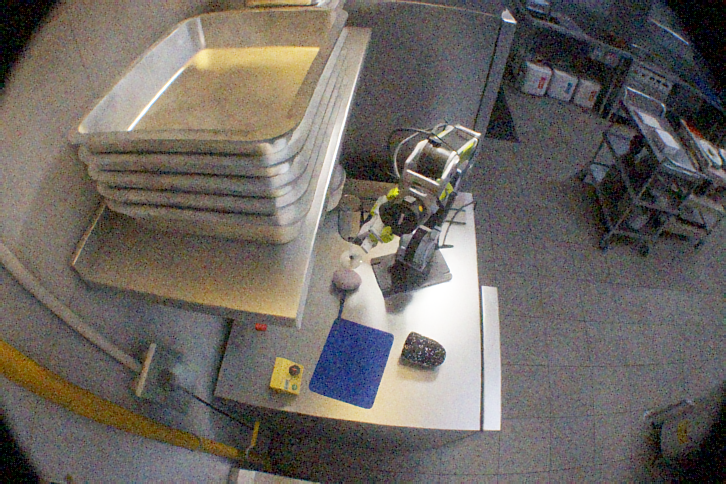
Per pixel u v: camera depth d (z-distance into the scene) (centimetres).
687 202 196.1
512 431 164.0
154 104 41.6
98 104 32.0
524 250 228.0
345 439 125.9
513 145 289.6
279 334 93.7
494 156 279.4
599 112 332.3
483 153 280.7
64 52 27.5
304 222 44.9
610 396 171.2
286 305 38.6
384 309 98.8
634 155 217.0
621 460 147.9
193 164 29.9
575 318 200.5
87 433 38.3
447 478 151.5
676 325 195.3
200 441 64.7
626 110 193.5
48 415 30.6
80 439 36.4
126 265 40.5
